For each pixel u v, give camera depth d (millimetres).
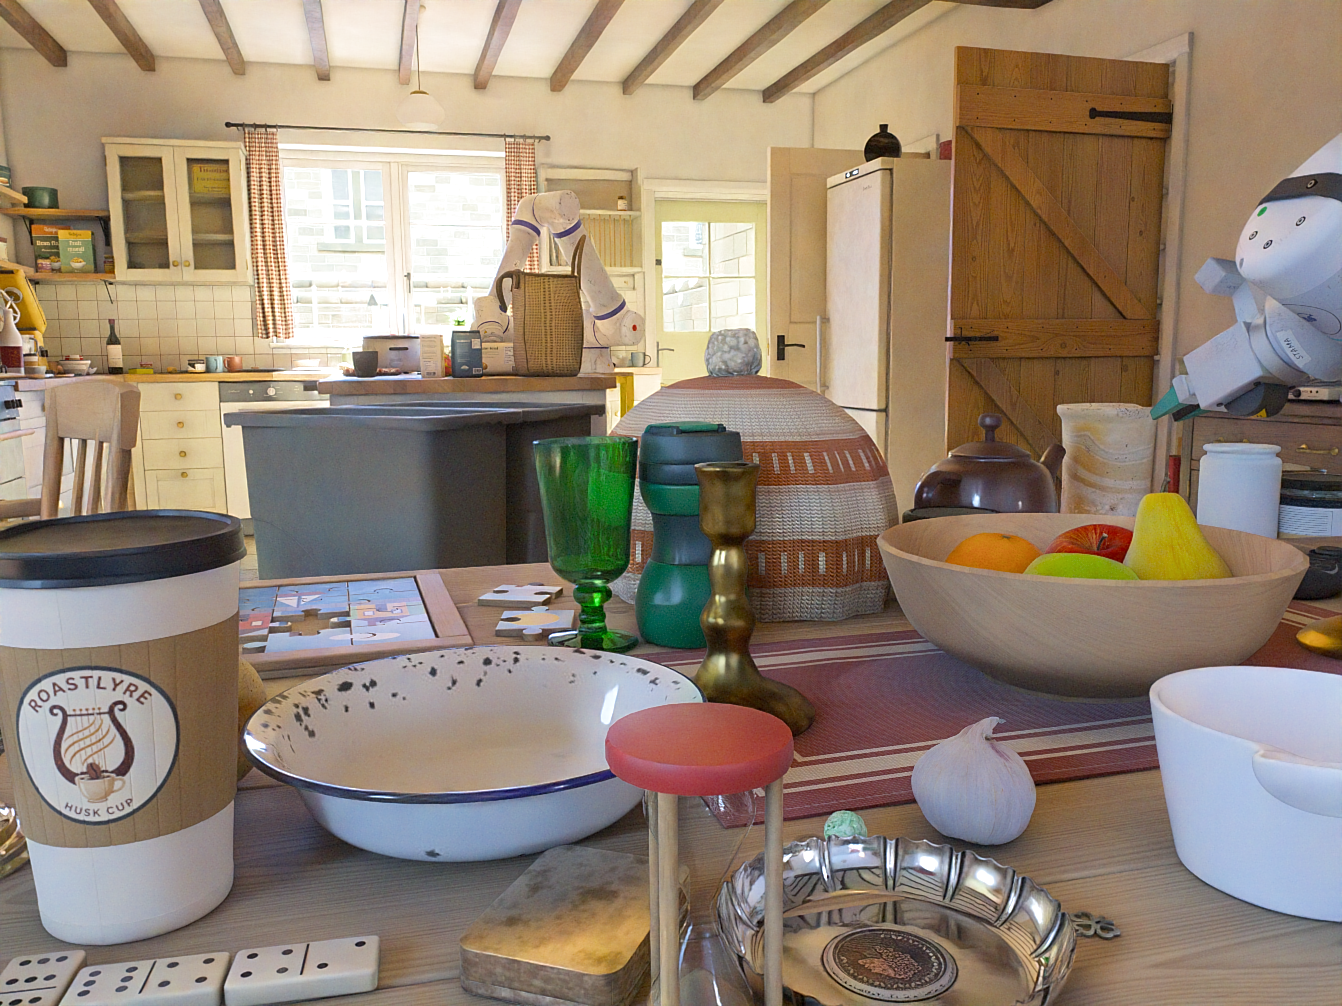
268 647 745
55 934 389
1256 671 474
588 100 6705
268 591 927
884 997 348
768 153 5448
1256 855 396
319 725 530
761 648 761
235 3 5177
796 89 6975
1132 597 555
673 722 303
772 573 835
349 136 6370
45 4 5160
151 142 5807
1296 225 748
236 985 347
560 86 6508
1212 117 3775
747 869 404
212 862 406
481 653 602
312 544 1910
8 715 372
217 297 6291
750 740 288
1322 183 739
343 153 6527
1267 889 398
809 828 475
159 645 372
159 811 382
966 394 3881
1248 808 392
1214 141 3772
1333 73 3299
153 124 6091
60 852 378
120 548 359
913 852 423
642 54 6129
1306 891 390
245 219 6049
